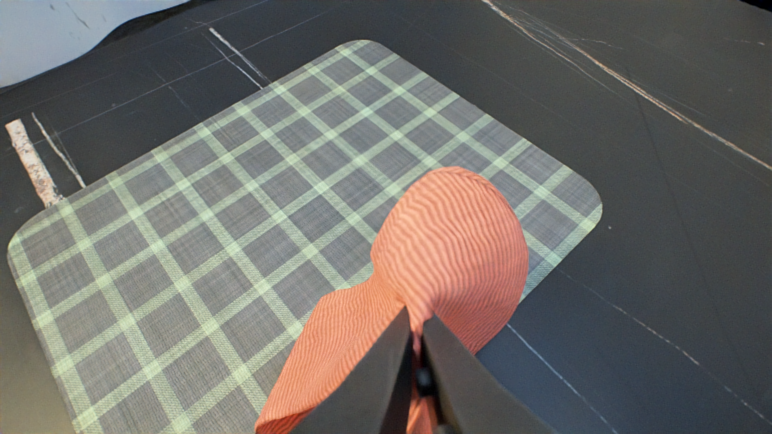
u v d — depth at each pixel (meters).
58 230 0.260
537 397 0.198
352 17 0.377
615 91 0.310
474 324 0.139
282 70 0.340
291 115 0.308
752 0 0.707
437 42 0.352
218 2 0.401
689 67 0.320
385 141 0.290
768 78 0.310
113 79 0.343
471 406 0.063
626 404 0.194
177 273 0.240
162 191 0.274
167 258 0.246
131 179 0.281
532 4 0.376
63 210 0.269
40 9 0.325
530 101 0.308
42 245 0.255
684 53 0.330
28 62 0.341
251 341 0.217
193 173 0.281
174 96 0.328
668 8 0.363
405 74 0.328
